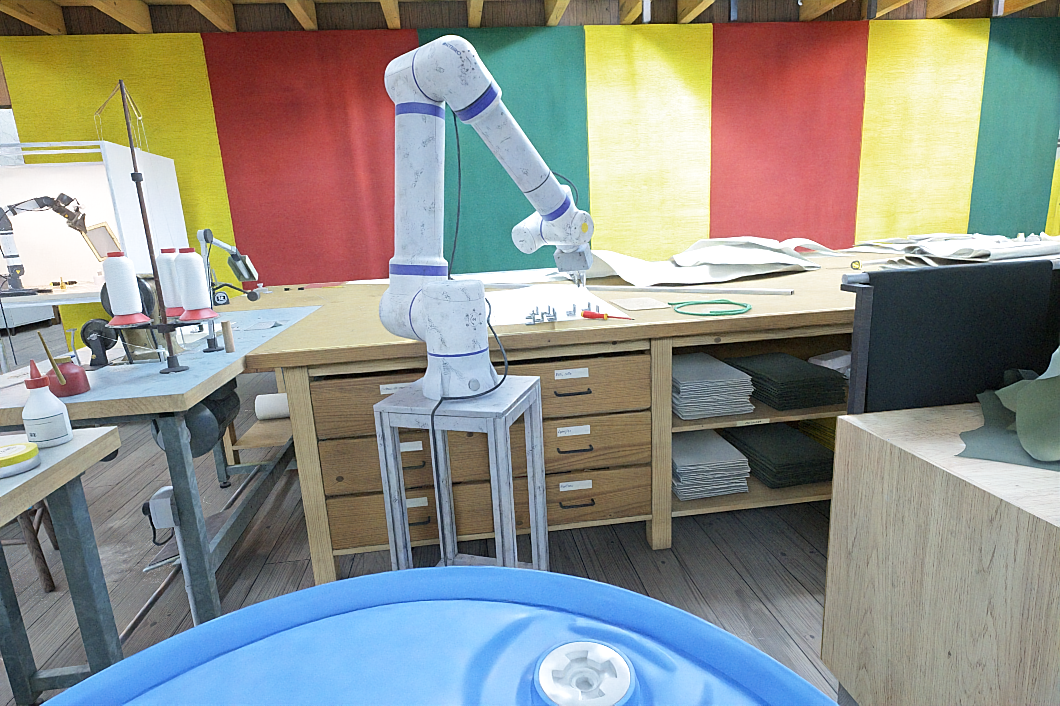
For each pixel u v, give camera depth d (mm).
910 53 5034
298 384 1771
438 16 4587
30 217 4075
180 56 4365
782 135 5053
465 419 1373
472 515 1935
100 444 1046
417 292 1512
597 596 396
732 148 5024
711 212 5125
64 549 1047
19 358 6226
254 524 2384
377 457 1852
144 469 3020
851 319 1898
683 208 5095
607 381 1893
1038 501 845
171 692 331
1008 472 938
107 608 1107
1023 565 833
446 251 4914
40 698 1514
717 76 4884
